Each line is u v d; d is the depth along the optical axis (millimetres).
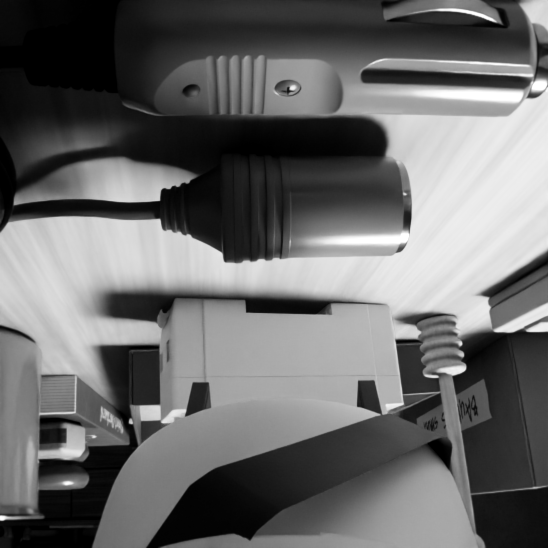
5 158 122
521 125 139
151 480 107
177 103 94
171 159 143
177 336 226
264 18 86
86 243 181
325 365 239
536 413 312
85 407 357
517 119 137
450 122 136
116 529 101
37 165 139
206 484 80
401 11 87
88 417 362
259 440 109
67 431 345
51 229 171
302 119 132
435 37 88
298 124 134
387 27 87
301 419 115
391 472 106
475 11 87
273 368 232
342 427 108
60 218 165
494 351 343
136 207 137
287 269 214
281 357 234
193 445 112
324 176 132
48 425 344
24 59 89
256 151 142
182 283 219
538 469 301
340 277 225
